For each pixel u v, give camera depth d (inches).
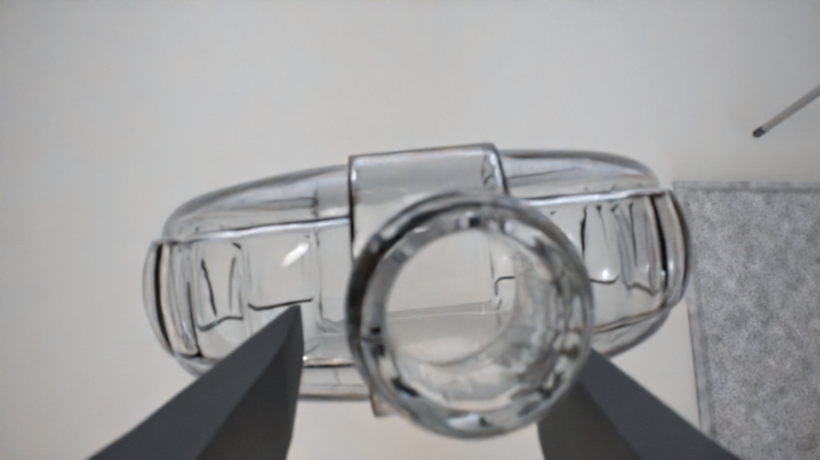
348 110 17.02
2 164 16.39
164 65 17.25
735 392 15.12
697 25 17.96
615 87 17.38
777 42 17.88
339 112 16.99
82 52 17.29
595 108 17.20
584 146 16.89
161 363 15.15
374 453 14.72
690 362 15.44
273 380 3.30
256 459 3.13
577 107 17.19
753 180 16.75
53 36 17.40
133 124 16.77
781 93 17.45
